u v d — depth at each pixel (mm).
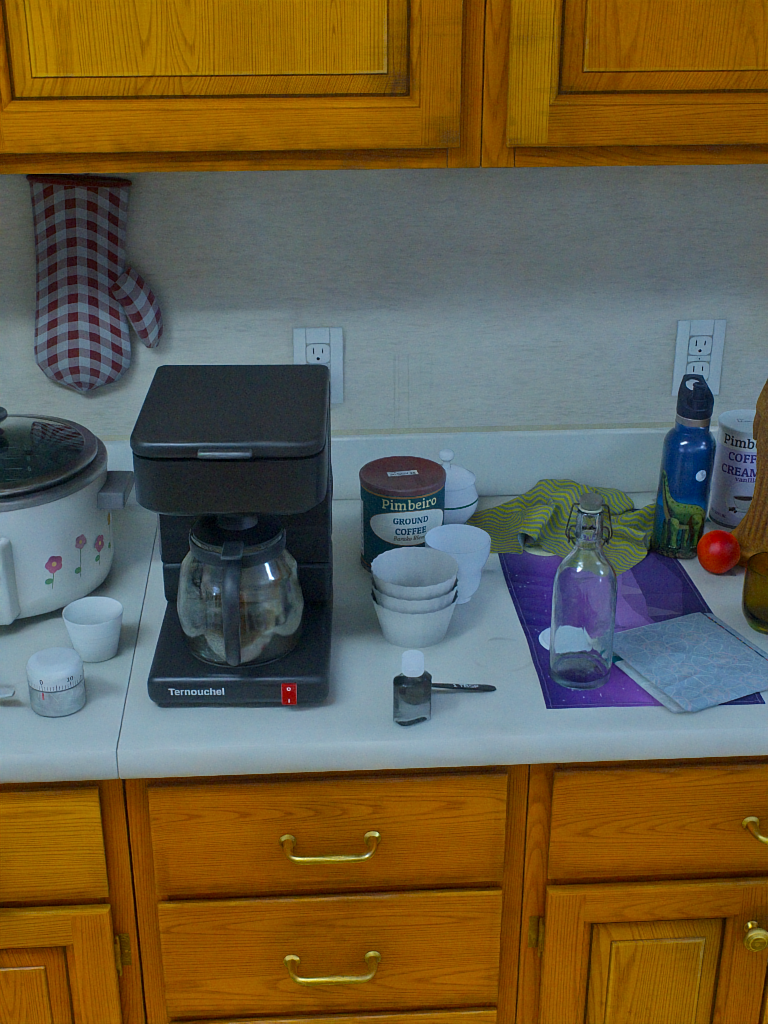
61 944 1665
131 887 1659
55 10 1515
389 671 1684
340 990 1719
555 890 1679
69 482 1746
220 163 1613
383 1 1531
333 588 1870
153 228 1945
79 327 1960
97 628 1671
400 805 1608
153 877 1654
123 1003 1732
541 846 1670
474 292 2012
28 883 1622
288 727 1579
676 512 1914
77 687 1595
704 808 1636
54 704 1586
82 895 1639
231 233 1955
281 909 1665
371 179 1935
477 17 1563
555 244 1989
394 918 1677
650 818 1637
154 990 1727
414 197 1949
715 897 1693
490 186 1949
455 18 1543
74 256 1917
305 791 1596
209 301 1993
